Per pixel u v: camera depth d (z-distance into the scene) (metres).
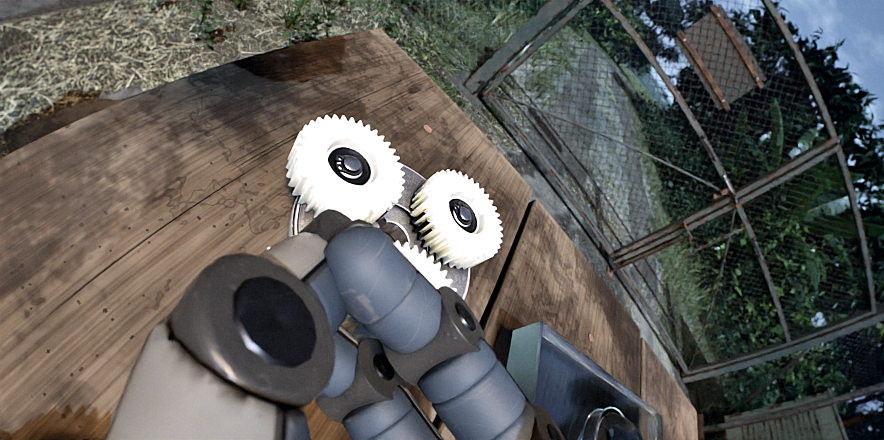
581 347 0.210
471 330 0.063
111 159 0.083
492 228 0.159
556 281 0.226
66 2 0.633
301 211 0.115
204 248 0.096
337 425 0.097
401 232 0.146
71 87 0.606
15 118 0.470
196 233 0.096
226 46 1.055
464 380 0.056
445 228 0.138
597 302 0.253
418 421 0.064
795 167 1.343
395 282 0.054
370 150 0.131
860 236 1.218
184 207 0.097
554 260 0.237
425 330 0.057
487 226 0.157
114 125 0.087
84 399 0.053
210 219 0.102
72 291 0.062
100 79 0.679
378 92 0.196
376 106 0.189
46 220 0.062
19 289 0.051
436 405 0.058
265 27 1.229
